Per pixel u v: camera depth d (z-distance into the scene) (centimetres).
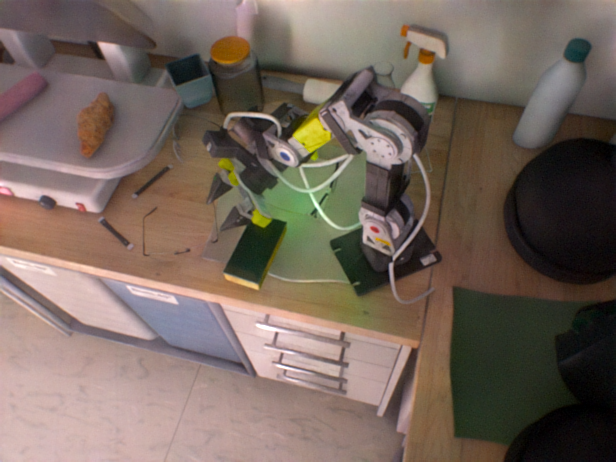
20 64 112.8
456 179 100.7
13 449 163.2
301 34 109.8
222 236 95.9
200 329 139.3
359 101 67.1
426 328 84.4
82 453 161.5
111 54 102.4
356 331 86.8
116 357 178.2
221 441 161.5
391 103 61.8
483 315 85.0
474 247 92.3
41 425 166.8
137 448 161.6
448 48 93.2
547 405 76.8
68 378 174.9
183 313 129.1
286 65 118.6
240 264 88.8
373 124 62.0
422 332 86.2
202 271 92.2
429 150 105.1
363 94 65.7
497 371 79.9
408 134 60.6
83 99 100.0
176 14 113.9
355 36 106.6
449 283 88.6
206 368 174.5
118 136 94.2
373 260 87.1
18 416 168.7
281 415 165.0
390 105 61.6
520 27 95.4
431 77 98.9
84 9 74.1
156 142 94.0
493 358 81.0
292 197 100.1
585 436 61.3
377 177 69.7
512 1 91.4
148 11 115.2
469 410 76.8
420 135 61.4
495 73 105.7
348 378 131.6
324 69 116.7
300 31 109.2
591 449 59.7
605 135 105.1
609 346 69.6
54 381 174.6
